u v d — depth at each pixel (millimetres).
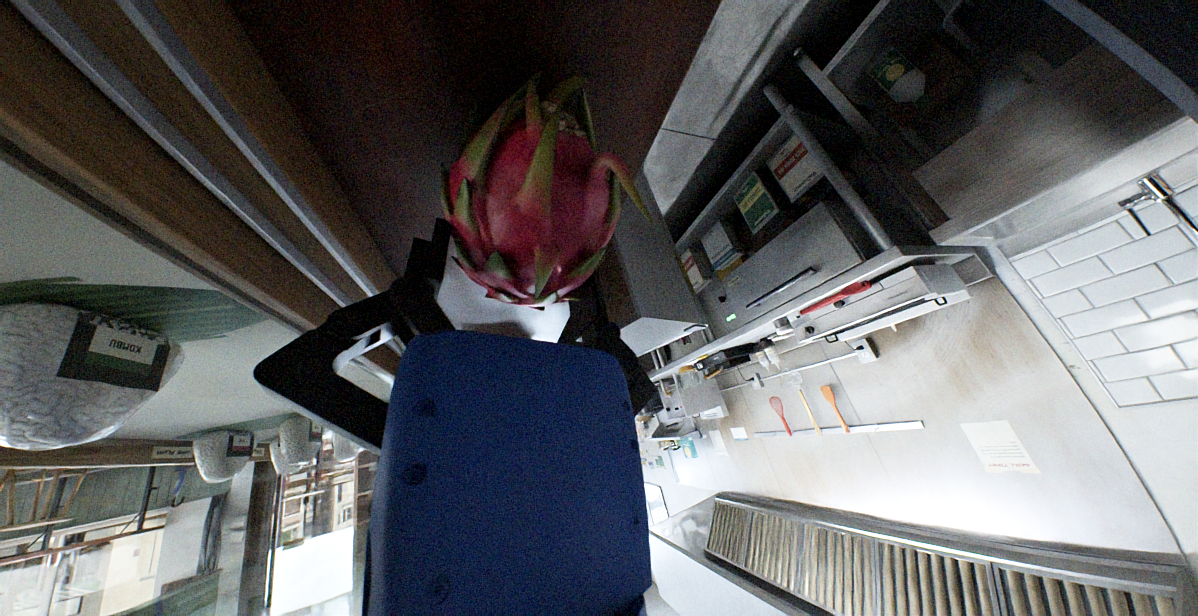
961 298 888
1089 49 474
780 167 1155
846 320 974
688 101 1093
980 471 1047
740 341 1464
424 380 87
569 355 126
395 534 66
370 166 155
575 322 183
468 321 368
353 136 139
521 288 145
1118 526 757
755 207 1267
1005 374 969
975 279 1008
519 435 92
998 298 967
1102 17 190
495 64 128
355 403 85
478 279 146
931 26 838
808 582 1501
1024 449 938
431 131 147
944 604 1024
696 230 1593
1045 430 891
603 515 94
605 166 117
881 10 766
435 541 68
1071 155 514
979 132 629
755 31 917
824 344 1561
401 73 122
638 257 904
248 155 95
